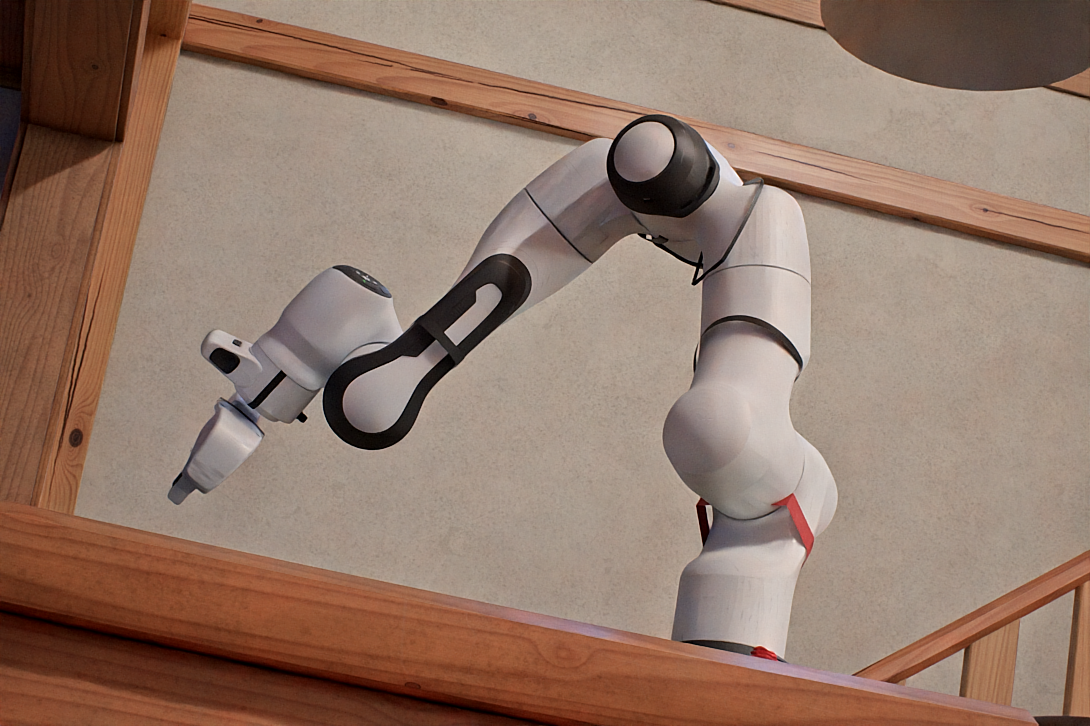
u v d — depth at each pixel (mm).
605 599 5256
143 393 5177
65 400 5045
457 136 5506
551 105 5527
